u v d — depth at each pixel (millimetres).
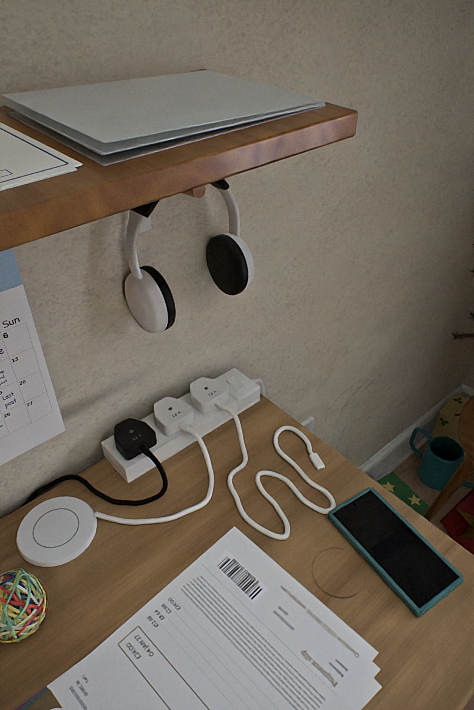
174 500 702
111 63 519
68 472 752
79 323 641
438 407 1740
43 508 681
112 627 577
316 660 550
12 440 642
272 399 1030
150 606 592
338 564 633
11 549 647
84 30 488
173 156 375
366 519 668
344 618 585
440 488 1614
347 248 951
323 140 451
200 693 526
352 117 461
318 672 541
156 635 568
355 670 543
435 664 549
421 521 679
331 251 922
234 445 774
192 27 556
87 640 567
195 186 384
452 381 1739
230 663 547
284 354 981
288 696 525
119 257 634
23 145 387
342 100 759
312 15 652
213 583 613
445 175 1059
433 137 964
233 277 691
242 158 401
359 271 1016
